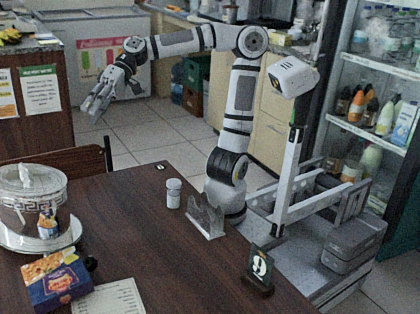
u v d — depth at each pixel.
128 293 0.895
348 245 1.580
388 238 1.936
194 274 0.952
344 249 1.592
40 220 0.948
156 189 1.277
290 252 1.772
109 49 3.735
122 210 1.175
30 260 0.986
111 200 1.220
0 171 0.998
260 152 2.775
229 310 0.860
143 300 0.881
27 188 0.931
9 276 0.938
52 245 0.987
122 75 1.111
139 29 3.765
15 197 0.915
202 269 0.967
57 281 0.869
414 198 1.853
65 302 0.858
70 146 2.648
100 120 3.668
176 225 1.116
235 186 1.293
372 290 1.901
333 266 1.664
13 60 2.246
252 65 1.195
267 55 2.493
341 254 1.611
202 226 1.085
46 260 0.926
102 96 1.072
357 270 1.713
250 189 2.670
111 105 4.008
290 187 1.200
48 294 0.840
